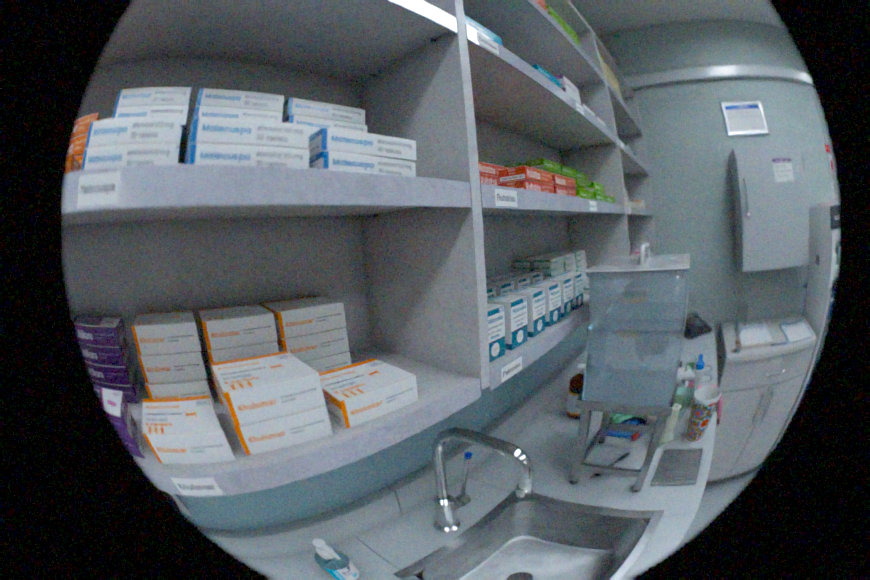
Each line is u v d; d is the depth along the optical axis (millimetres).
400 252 462
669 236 1572
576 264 909
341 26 344
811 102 614
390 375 321
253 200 201
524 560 404
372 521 438
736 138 1219
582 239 1091
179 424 145
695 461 430
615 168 999
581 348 1259
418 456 583
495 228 794
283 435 208
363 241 522
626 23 1532
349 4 300
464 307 390
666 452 530
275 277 409
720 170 1322
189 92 224
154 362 200
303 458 200
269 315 321
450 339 406
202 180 170
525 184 511
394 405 299
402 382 310
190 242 315
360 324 508
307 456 203
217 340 268
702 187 1414
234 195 189
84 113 129
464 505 485
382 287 493
